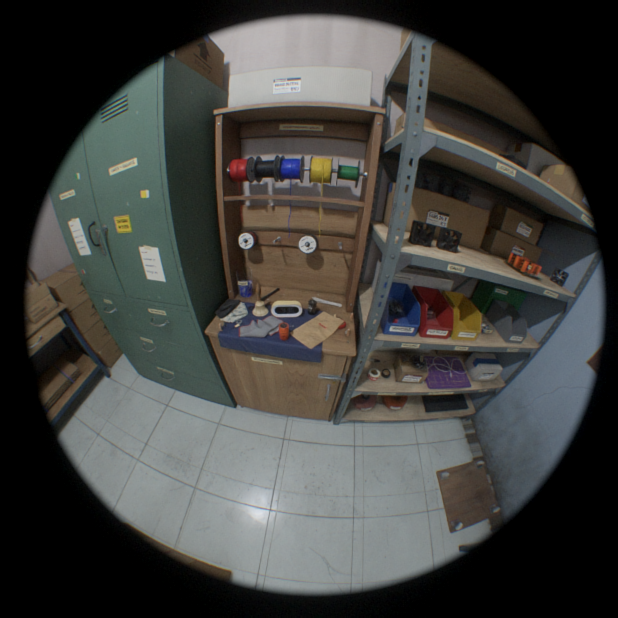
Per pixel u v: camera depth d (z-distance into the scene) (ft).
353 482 3.132
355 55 1.596
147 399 4.008
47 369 2.949
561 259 2.117
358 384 3.424
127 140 1.254
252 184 2.990
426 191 2.286
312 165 2.230
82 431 2.610
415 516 2.393
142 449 2.926
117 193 1.617
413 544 1.929
